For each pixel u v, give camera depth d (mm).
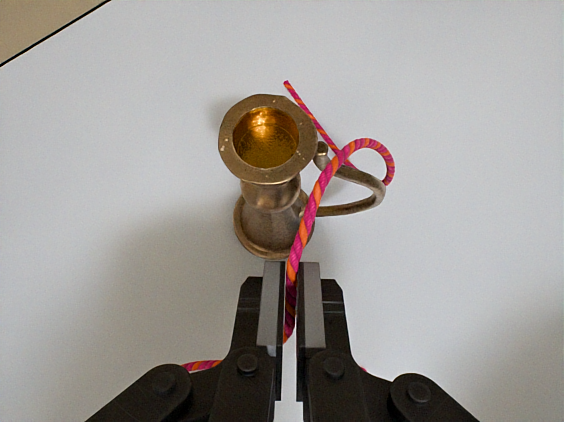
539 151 274
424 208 265
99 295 253
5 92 290
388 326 246
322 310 117
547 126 278
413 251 258
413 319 247
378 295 251
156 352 244
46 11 286
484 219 262
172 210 267
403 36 298
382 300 250
